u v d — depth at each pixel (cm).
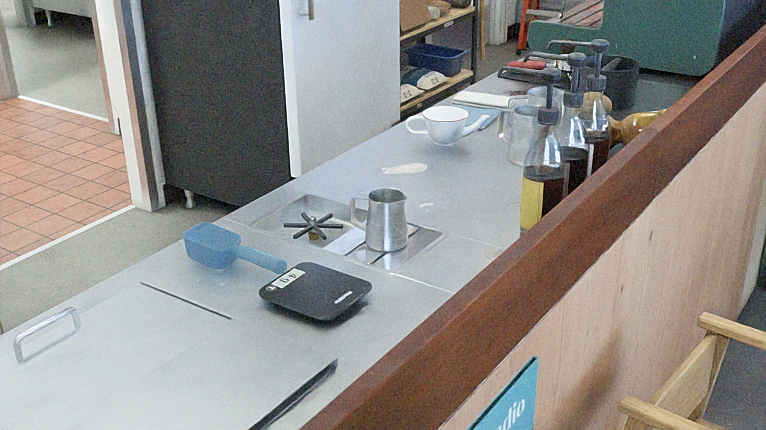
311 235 166.9
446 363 108.4
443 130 195.5
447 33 571.0
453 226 162.8
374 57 354.1
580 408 162.9
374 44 351.9
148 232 364.0
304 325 133.4
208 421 110.9
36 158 440.1
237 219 166.9
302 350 124.6
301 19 310.4
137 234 362.5
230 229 163.1
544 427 147.3
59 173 422.2
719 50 236.4
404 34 445.2
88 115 497.4
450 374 110.2
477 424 86.1
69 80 559.4
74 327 131.7
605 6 244.8
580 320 149.9
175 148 368.6
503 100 222.3
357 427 93.3
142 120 364.7
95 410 113.3
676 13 234.5
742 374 270.2
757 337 158.2
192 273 148.4
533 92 201.1
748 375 269.7
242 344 126.2
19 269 337.3
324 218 169.1
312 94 325.9
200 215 377.8
